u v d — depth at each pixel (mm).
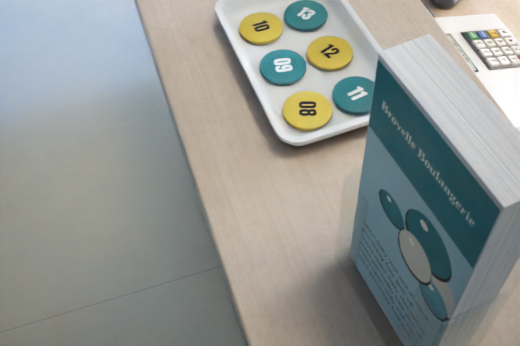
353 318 466
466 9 1177
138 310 1650
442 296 358
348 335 458
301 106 583
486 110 303
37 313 1659
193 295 1667
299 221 519
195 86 617
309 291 481
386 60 327
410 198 354
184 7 689
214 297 1661
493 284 344
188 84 619
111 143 1996
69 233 1804
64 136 2025
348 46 627
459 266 326
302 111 579
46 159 1972
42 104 2115
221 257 504
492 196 275
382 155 370
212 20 674
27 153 1991
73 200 1873
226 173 552
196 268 1715
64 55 2253
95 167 1942
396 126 340
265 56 625
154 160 1946
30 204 1873
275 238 511
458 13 1171
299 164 554
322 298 477
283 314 471
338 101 584
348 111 577
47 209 1858
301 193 535
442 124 299
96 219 1828
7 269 1744
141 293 1679
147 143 1988
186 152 570
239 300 480
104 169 1936
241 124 585
